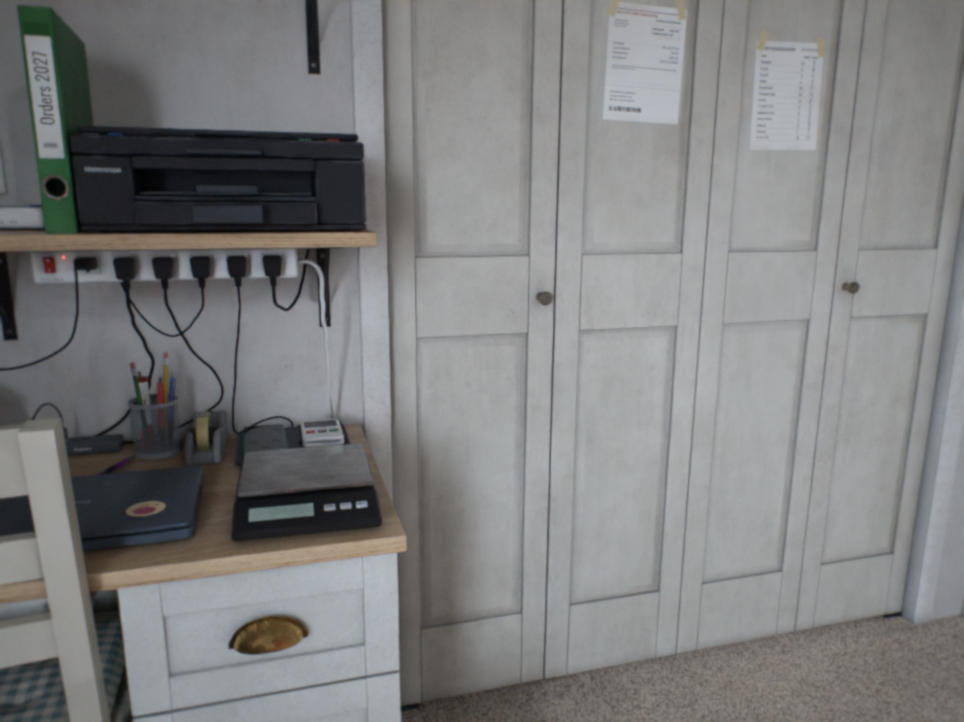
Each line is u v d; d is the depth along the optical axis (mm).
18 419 1325
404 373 1551
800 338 1828
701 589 1909
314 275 1419
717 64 1602
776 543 1947
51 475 799
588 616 1824
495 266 1557
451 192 1497
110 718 1055
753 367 1804
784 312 1793
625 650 1880
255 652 961
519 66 1481
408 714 1726
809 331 1827
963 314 1902
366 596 1018
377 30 1348
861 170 1767
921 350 1951
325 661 1022
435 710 1737
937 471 2000
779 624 2012
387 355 1488
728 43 1598
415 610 1682
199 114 1301
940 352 1969
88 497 1055
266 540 984
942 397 1971
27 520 980
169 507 1024
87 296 1314
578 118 1539
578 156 1557
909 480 2034
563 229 1583
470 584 1709
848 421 1927
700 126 1622
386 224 1473
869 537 2039
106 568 908
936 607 2123
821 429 1906
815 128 1707
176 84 1281
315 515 1003
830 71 1692
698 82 1598
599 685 1833
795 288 1787
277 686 1009
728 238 1704
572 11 1487
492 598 1735
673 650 1925
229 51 1293
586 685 1828
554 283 1614
